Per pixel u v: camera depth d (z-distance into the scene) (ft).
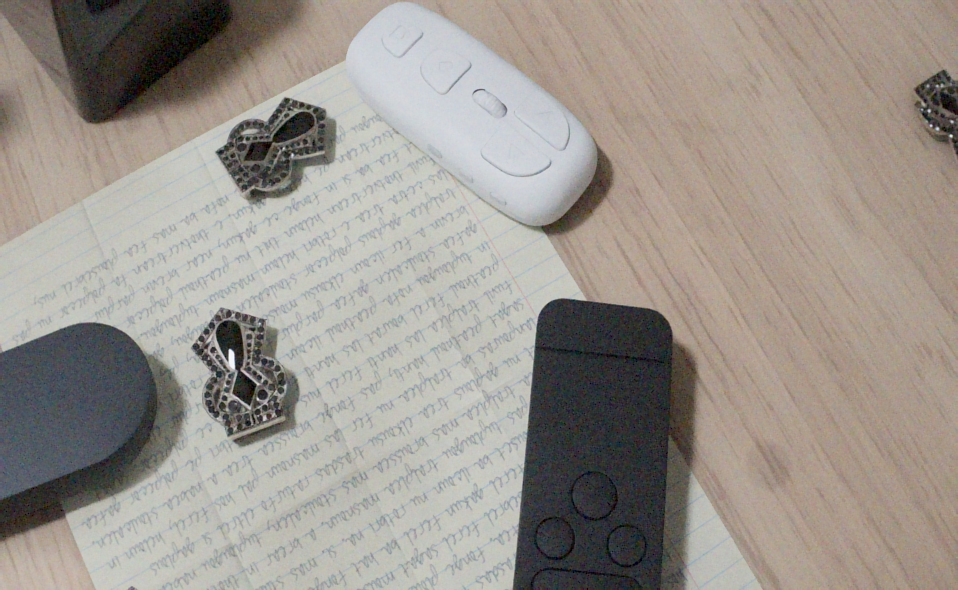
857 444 1.229
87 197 1.327
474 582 1.162
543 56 1.418
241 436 1.202
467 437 1.222
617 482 1.144
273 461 1.207
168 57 1.385
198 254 1.300
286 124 1.340
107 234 1.308
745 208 1.340
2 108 1.383
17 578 1.154
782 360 1.266
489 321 1.274
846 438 1.231
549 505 1.134
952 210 1.346
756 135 1.380
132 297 1.278
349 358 1.254
